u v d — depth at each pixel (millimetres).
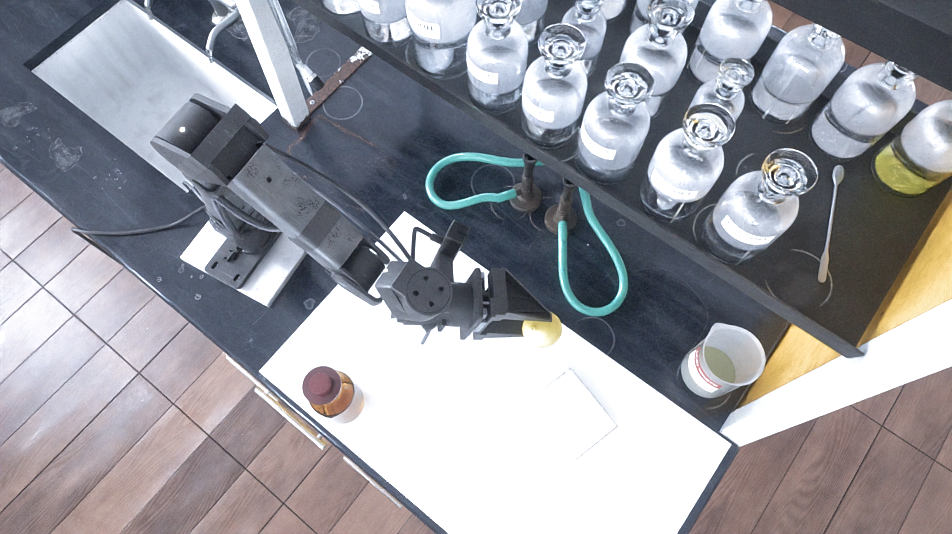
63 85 1363
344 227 789
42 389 1855
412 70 800
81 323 1927
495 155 1180
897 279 741
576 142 788
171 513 1724
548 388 1010
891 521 1687
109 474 1765
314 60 1267
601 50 839
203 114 721
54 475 1767
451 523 947
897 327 626
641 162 776
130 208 1152
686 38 844
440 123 1208
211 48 1207
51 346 1902
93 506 1735
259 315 1073
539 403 1002
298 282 1093
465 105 783
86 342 1905
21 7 1327
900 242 731
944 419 1780
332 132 1204
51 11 1323
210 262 1081
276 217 740
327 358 1042
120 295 1958
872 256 726
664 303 1068
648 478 965
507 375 1027
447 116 1213
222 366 1870
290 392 1023
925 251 719
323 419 1006
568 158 780
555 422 991
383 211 1141
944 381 1818
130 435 1802
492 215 1134
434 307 749
